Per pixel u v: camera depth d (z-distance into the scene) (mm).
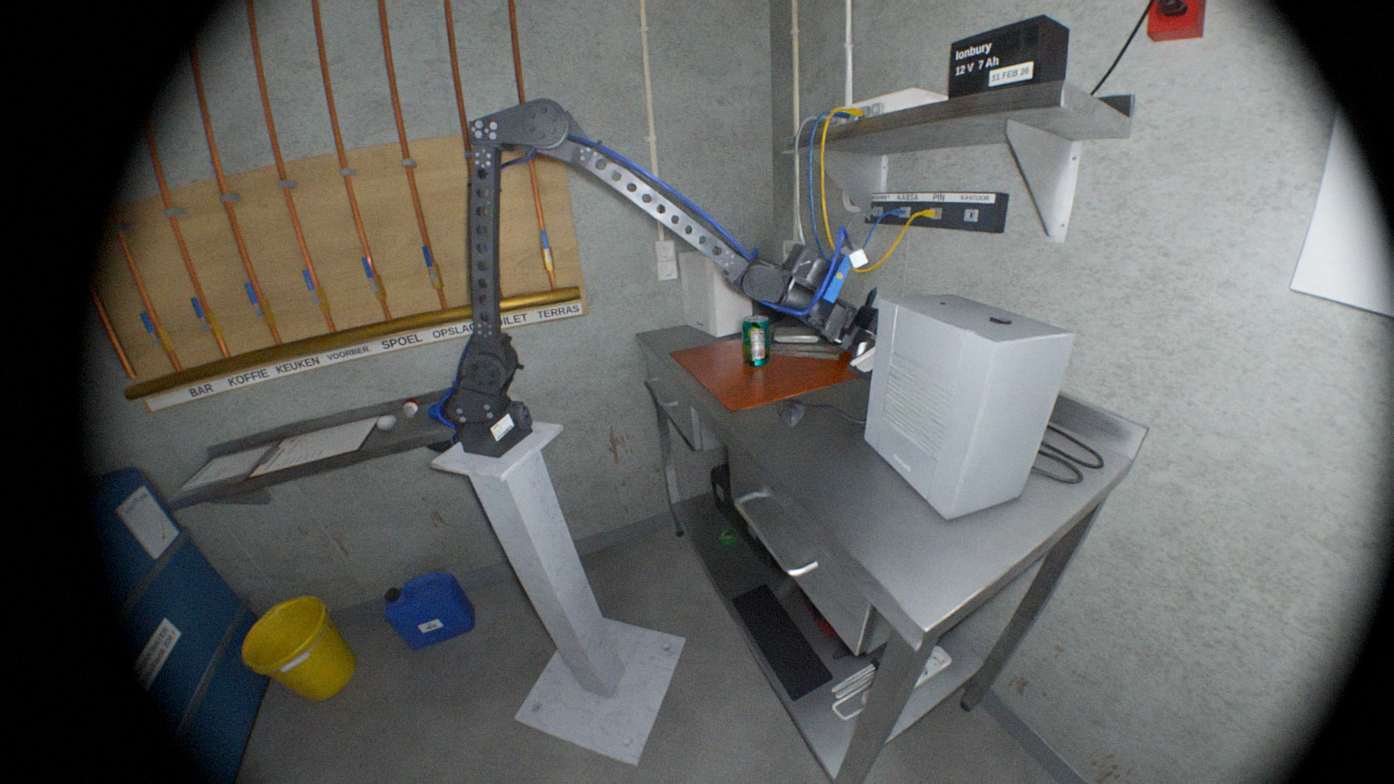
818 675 931
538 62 875
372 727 892
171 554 719
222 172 597
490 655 1155
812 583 568
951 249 797
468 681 1067
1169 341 486
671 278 1253
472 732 929
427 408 1053
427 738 894
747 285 649
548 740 933
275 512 958
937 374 452
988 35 426
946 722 946
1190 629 501
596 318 1234
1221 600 457
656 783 852
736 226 1320
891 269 962
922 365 477
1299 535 359
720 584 1207
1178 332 473
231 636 837
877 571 414
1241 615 429
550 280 1068
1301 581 355
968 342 396
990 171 670
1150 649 564
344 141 746
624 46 946
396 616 1058
